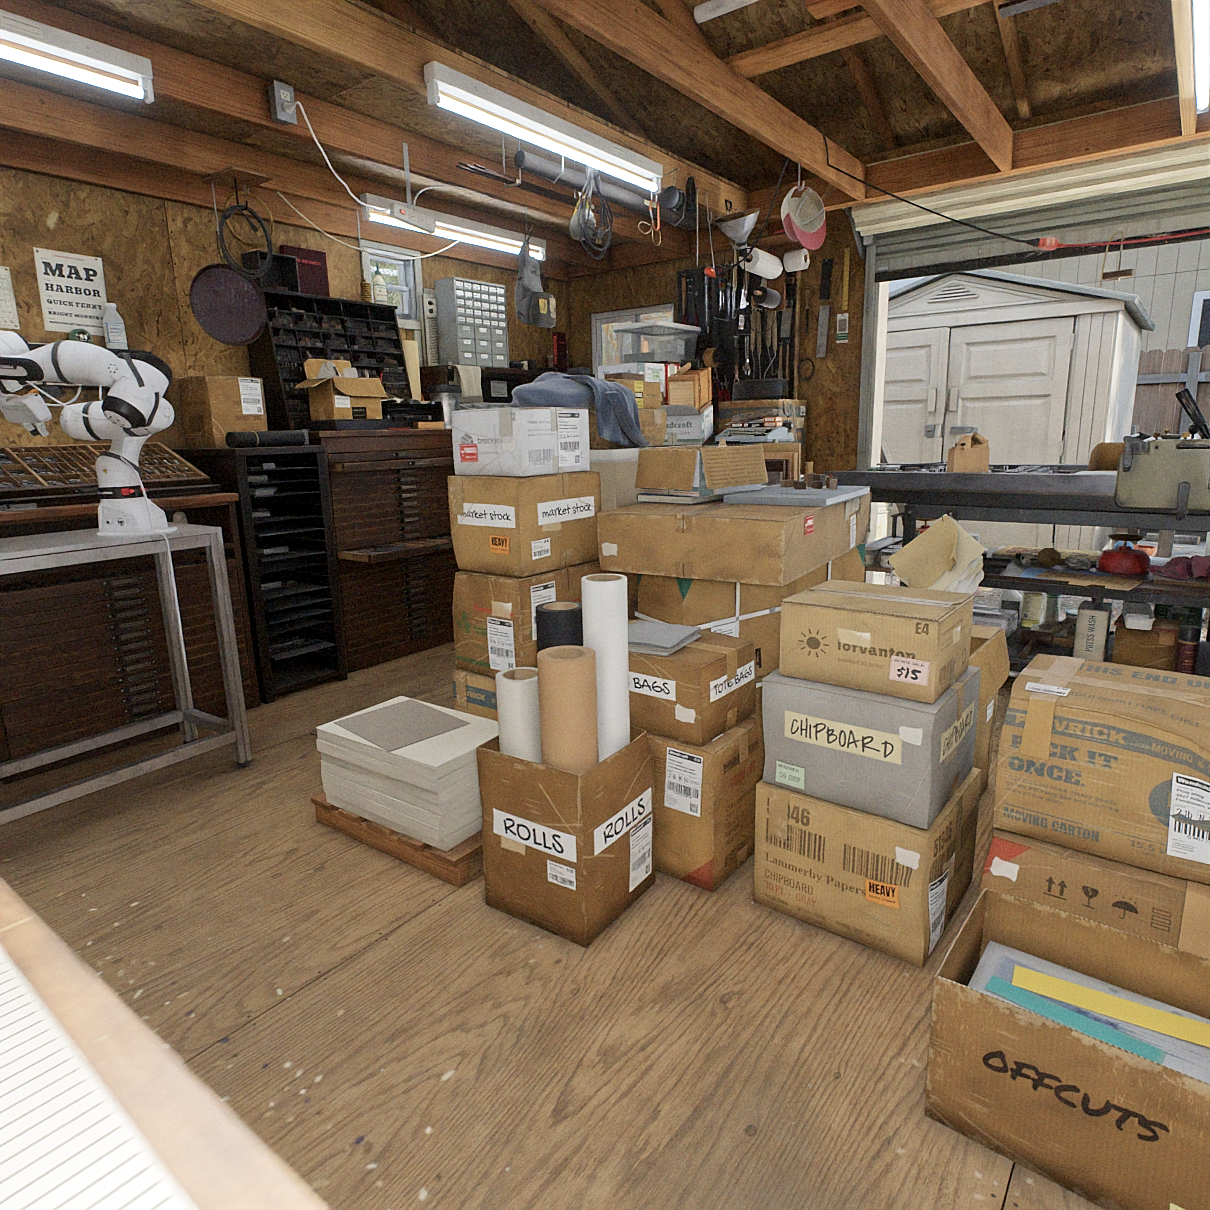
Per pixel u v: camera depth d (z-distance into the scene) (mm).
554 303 3613
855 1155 1168
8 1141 204
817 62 3527
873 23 2270
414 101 2727
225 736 2526
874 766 1555
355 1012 1483
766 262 3926
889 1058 1344
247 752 2594
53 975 279
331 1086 1316
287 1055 1384
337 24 2068
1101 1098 1052
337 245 3892
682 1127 1222
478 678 2220
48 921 1788
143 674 2788
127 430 2194
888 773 1539
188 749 2429
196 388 3247
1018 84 3361
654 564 2060
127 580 2712
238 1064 1367
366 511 3573
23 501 2528
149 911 1817
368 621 3649
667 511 2073
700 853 1833
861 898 1614
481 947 1660
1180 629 2762
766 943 1650
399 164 2968
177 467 3066
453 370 4196
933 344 5150
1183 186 3225
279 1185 199
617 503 2425
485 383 4772
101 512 2320
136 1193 189
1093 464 3240
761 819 1739
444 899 1835
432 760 1888
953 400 5183
